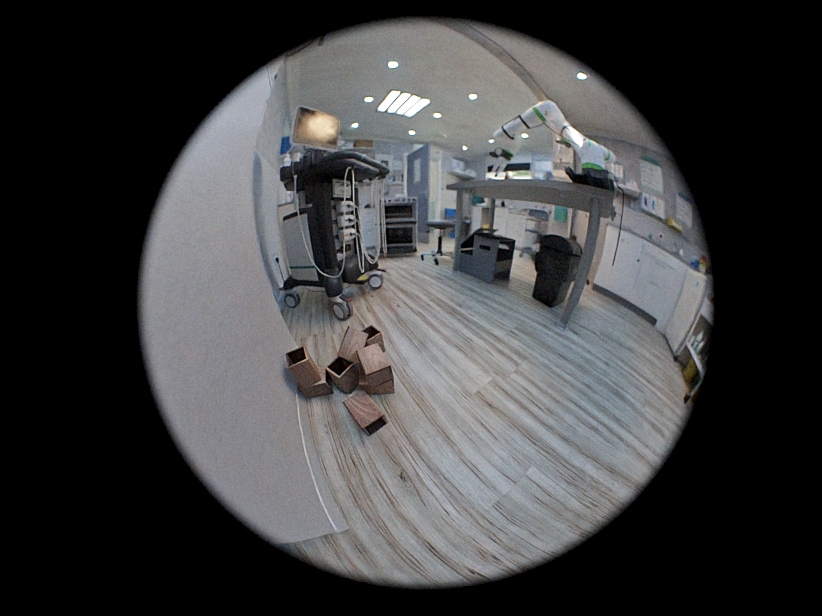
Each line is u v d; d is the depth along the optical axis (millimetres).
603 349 598
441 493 229
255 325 288
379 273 1237
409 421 431
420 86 798
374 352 489
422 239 3169
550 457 257
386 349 715
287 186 593
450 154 3139
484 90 753
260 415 169
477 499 202
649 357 389
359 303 1074
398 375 594
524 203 2830
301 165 442
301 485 131
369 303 1075
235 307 208
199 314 90
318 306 1030
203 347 87
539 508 121
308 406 422
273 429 184
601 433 238
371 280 1230
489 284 1380
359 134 1905
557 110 276
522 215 2662
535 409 424
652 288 623
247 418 128
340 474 248
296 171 460
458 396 513
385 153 2458
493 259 1278
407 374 599
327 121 526
